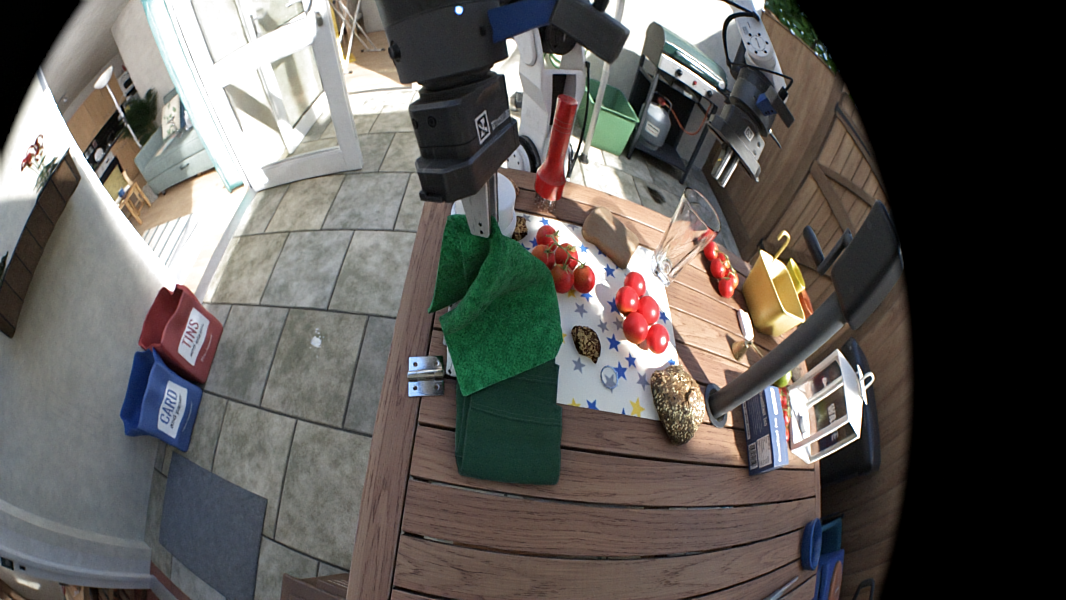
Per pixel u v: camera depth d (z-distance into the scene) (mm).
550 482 355
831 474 356
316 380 1241
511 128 212
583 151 1606
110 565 674
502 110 197
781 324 351
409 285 471
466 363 384
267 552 1018
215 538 1021
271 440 1166
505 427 371
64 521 454
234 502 1073
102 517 722
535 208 519
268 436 1172
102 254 664
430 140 191
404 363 429
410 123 1861
